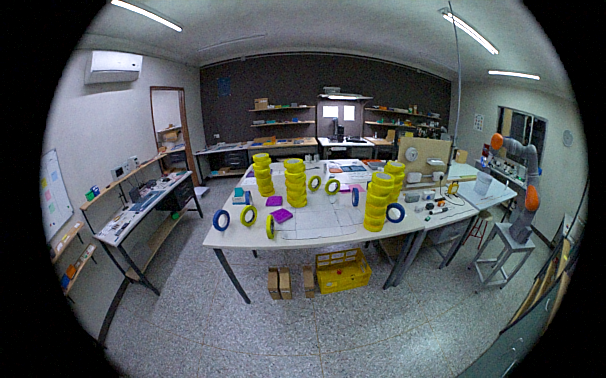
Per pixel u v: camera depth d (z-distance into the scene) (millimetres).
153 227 1547
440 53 1853
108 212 797
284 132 3408
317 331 922
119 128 938
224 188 3055
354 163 1873
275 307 1105
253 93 2980
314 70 2922
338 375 582
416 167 1236
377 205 810
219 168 3549
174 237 1699
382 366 595
